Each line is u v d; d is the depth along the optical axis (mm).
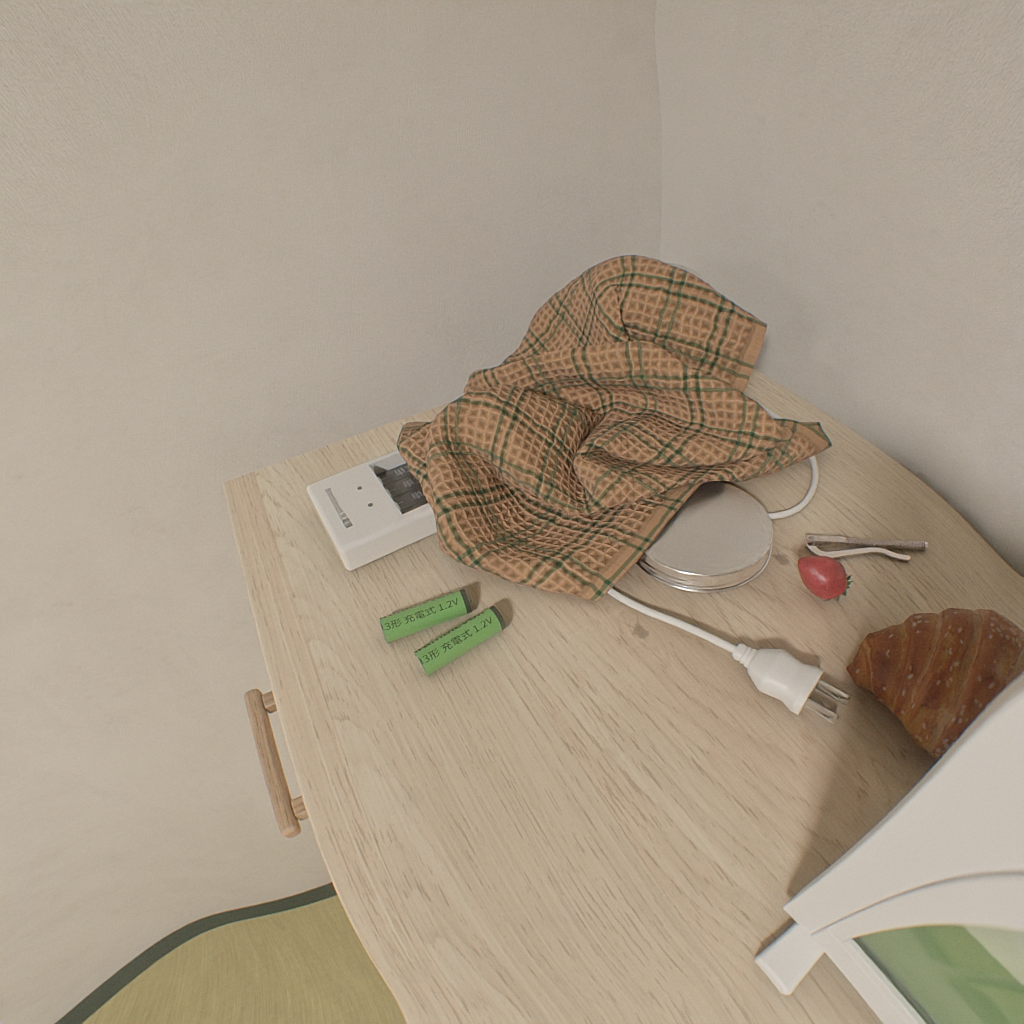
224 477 504
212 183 362
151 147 321
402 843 254
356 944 968
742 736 275
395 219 443
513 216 484
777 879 224
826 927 181
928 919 133
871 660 270
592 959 211
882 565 337
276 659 330
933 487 393
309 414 506
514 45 386
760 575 341
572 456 389
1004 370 295
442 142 422
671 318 408
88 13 294
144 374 421
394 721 297
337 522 373
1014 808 98
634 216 534
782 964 188
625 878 236
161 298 395
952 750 111
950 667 235
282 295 439
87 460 433
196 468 487
